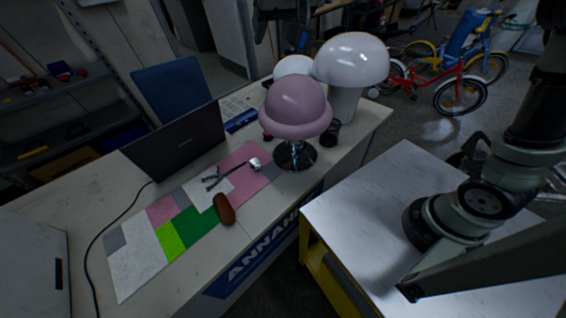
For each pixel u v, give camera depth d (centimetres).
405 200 59.6
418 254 49.4
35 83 133.0
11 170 130.3
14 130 148.5
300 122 53.2
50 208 69.6
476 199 36.3
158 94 128.4
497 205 33.7
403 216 54.8
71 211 68.0
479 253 22.5
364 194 62.1
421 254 49.3
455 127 187.4
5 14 120.9
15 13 123.1
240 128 92.1
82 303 49.0
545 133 26.5
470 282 24.3
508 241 19.7
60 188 75.7
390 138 184.4
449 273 26.5
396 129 192.2
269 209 62.4
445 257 40.9
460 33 235.4
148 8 164.2
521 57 270.9
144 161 60.9
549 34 24.1
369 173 67.5
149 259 54.6
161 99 131.2
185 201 66.7
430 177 64.4
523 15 249.3
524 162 28.8
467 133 180.8
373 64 62.1
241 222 60.2
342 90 74.7
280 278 113.9
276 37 268.3
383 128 194.7
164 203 66.8
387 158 71.3
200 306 63.2
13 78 128.5
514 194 32.0
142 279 51.3
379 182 64.7
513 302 41.8
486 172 33.8
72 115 166.6
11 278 40.6
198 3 344.3
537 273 17.7
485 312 41.1
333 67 64.8
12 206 71.6
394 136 185.8
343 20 339.3
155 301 48.0
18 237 47.2
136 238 59.1
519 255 18.2
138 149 56.2
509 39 269.0
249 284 90.1
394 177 65.5
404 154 72.0
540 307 40.9
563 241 15.2
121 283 51.1
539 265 17.2
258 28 30.7
